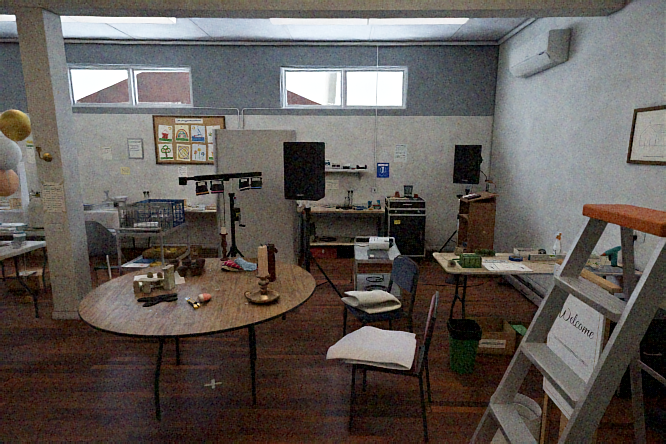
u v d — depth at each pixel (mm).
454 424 2590
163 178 6870
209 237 7037
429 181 6802
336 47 6454
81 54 6542
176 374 3143
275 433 2499
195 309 2472
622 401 2854
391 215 6107
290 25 5603
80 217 4151
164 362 3317
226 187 5063
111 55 6536
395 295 4403
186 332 2172
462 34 6016
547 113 4854
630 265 1397
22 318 4175
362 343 2592
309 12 3660
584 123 4107
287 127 6685
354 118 6641
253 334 3299
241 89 6592
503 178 6169
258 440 2440
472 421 2620
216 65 6533
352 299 3317
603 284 1563
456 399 2846
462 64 6467
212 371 3184
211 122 6680
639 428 1537
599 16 3791
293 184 4133
